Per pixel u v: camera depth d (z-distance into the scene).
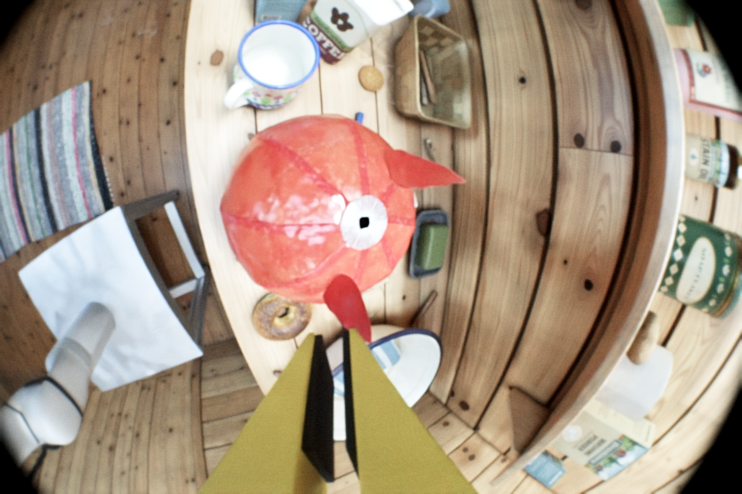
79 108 0.424
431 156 0.442
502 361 0.453
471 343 0.540
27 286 0.178
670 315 0.130
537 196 0.336
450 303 0.590
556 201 0.305
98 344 0.245
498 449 0.455
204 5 0.181
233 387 0.769
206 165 0.267
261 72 0.257
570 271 0.300
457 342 0.586
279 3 0.195
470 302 0.527
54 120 0.356
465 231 0.504
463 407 0.589
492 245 0.446
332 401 0.053
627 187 0.189
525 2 0.203
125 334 0.350
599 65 0.162
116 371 0.340
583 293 0.279
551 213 0.326
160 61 0.571
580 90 0.208
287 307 0.383
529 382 0.384
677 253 0.087
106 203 0.618
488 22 0.284
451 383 0.631
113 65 0.453
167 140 0.706
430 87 0.367
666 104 0.057
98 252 0.295
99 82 0.444
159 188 0.741
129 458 0.335
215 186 0.281
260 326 0.337
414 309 0.546
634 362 0.125
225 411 0.652
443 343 0.640
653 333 0.113
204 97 0.237
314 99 0.312
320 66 0.300
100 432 0.363
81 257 0.272
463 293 0.543
